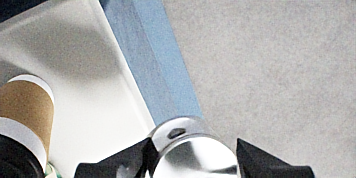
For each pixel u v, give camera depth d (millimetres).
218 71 1328
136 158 199
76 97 306
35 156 224
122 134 335
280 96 1414
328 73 1354
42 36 267
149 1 1026
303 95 1416
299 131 1535
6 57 275
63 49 276
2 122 222
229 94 1395
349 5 1171
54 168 342
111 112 319
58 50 276
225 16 1190
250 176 213
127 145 344
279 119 1487
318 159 1650
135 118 325
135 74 354
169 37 1106
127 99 311
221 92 1387
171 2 1147
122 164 187
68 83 296
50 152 343
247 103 1427
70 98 306
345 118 1503
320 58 1310
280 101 1429
